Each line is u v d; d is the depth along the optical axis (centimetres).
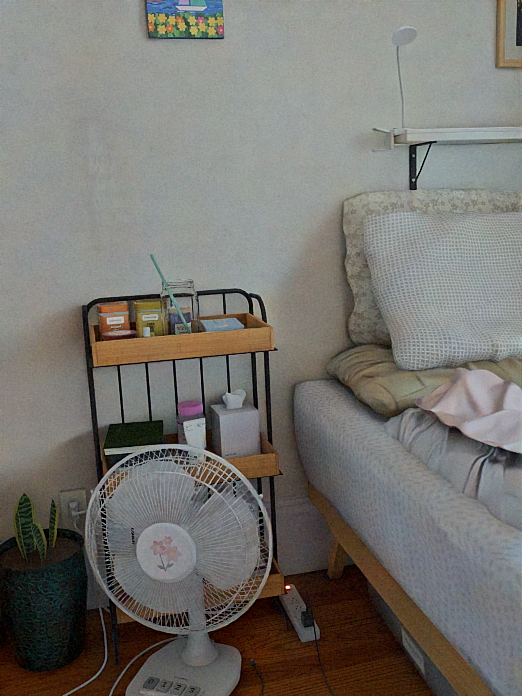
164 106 192.3
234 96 196.4
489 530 115.5
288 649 188.3
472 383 152.0
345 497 175.1
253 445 197.4
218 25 190.0
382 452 153.6
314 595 213.5
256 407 209.8
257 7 193.7
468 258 191.0
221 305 205.9
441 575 130.5
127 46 187.3
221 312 206.3
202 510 165.1
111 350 169.1
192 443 185.1
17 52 181.1
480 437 132.0
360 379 185.5
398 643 188.8
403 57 206.3
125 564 159.5
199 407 196.1
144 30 187.6
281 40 196.8
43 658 181.7
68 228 191.7
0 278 189.7
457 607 126.7
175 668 177.2
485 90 214.4
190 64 192.0
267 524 159.6
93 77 186.6
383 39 203.9
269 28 195.5
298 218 207.0
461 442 139.6
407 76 207.6
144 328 173.9
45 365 196.6
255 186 202.2
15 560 184.2
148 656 187.9
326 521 203.5
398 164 211.7
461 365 179.4
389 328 186.6
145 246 197.6
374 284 191.1
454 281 187.0
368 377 183.3
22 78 182.4
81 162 189.5
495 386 152.6
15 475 199.9
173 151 194.9
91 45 185.1
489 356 178.4
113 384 202.2
